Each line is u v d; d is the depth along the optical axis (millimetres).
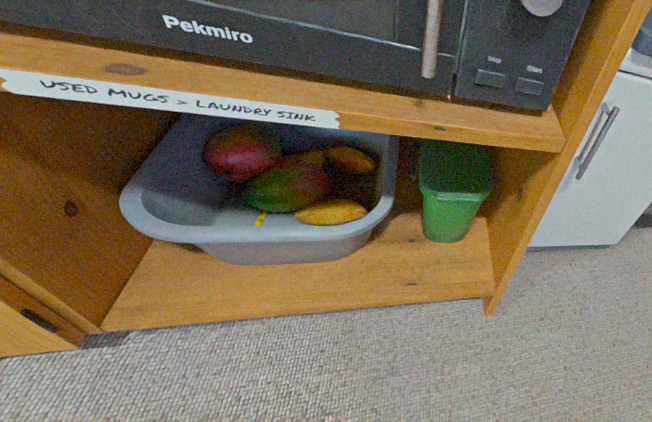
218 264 529
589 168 701
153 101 260
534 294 826
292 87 306
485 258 712
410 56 319
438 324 697
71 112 381
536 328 769
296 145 712
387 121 328
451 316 718
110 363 493
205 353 538
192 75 274
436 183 573
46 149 357
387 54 312
